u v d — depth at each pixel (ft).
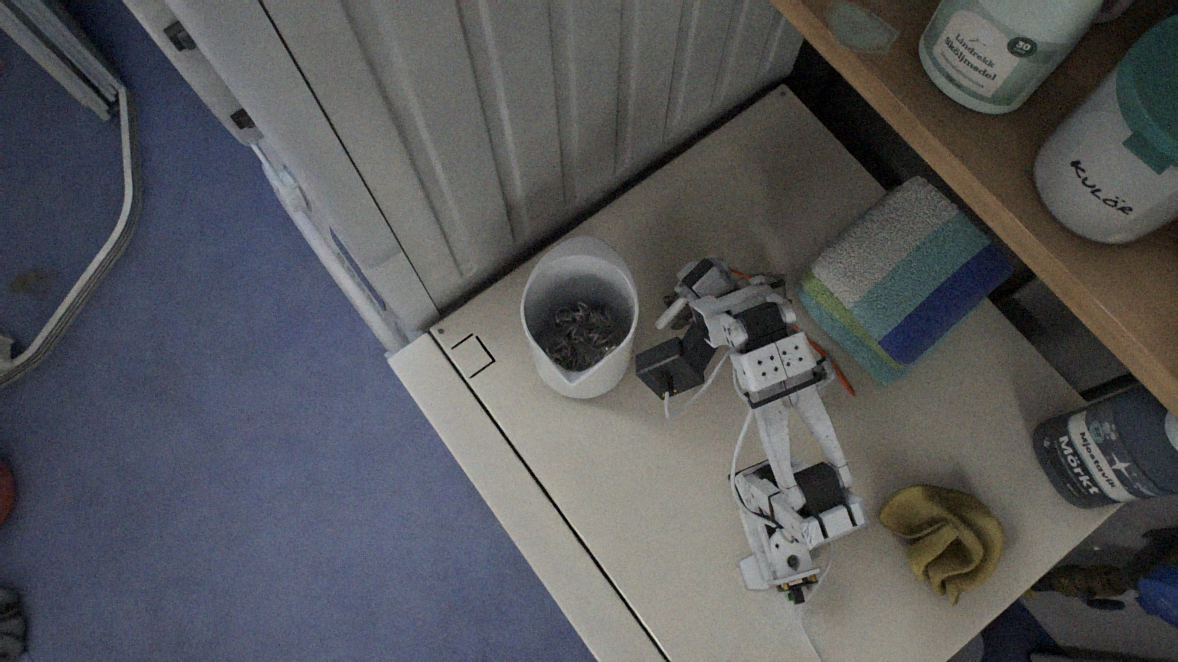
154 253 6.359
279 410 5.982
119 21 6.969
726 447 2.969
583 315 2.939
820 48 2.235
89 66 6.266
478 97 2.168
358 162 2.062
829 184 3.270
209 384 6.043
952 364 3.052
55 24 5.858
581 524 2.894
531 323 2.794
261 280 6.277
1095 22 2.147
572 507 2.911
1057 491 2.898
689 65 2.819
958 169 2.063
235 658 5.493
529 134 2.499
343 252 3.616
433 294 2.999
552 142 2.635
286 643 5.518
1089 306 1.967
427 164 2.288
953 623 2.789
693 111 3.167
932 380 3.035
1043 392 3.019
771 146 3.322
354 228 2.297
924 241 2.838
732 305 2.153
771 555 2.647
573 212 3.218
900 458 2.953
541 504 2.912
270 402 6.000
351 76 1.793
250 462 5.873
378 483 5.823
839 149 3.315
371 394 6.011
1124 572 3.623
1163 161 1.626
